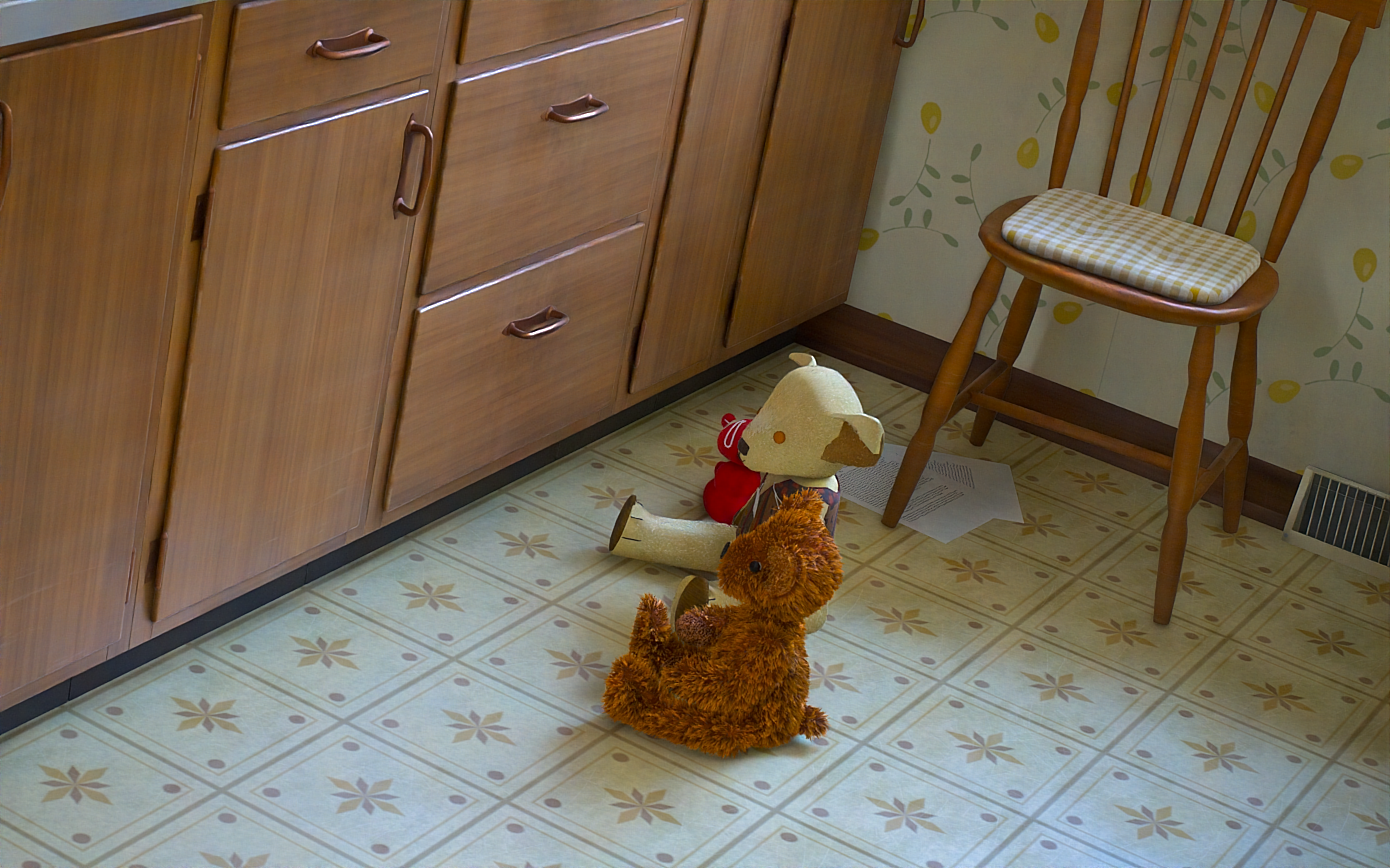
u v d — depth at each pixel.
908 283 4.664
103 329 2.988
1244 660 3.931
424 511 3.885
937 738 3.580
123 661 3.383
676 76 3.925
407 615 3.652
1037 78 4.469
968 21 4.513
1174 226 4.136
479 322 3.661
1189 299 3.900
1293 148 4.269
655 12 3.791
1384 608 4.168
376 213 3.367
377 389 3.501
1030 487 4.370
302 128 3.179
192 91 2.985
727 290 4.294
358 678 3.480
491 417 3.772
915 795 3.438
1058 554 4.157
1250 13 4.263
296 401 3.353
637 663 3.446
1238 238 4.344
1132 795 3.525
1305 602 4.143
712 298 4.232
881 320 4.698
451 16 3.385
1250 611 4.083
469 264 3.591
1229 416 4.252
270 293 3.232
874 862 3.280
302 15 3.107
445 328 3.593
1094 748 3.623
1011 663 3.807
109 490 3.092
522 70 3.545
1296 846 3.472
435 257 3.515
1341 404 4.309
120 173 2.926
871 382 4.664
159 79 2.930
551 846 3.199
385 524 3.649
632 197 3.908
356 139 3.279
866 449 3.692
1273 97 4.270
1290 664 3.943
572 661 3.611
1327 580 4.228
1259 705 3.810
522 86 3.558
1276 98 4.146
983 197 4.561
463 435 3.723
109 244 2.949
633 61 3.783
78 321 2.947
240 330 3.205
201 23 2.959
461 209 3.530
